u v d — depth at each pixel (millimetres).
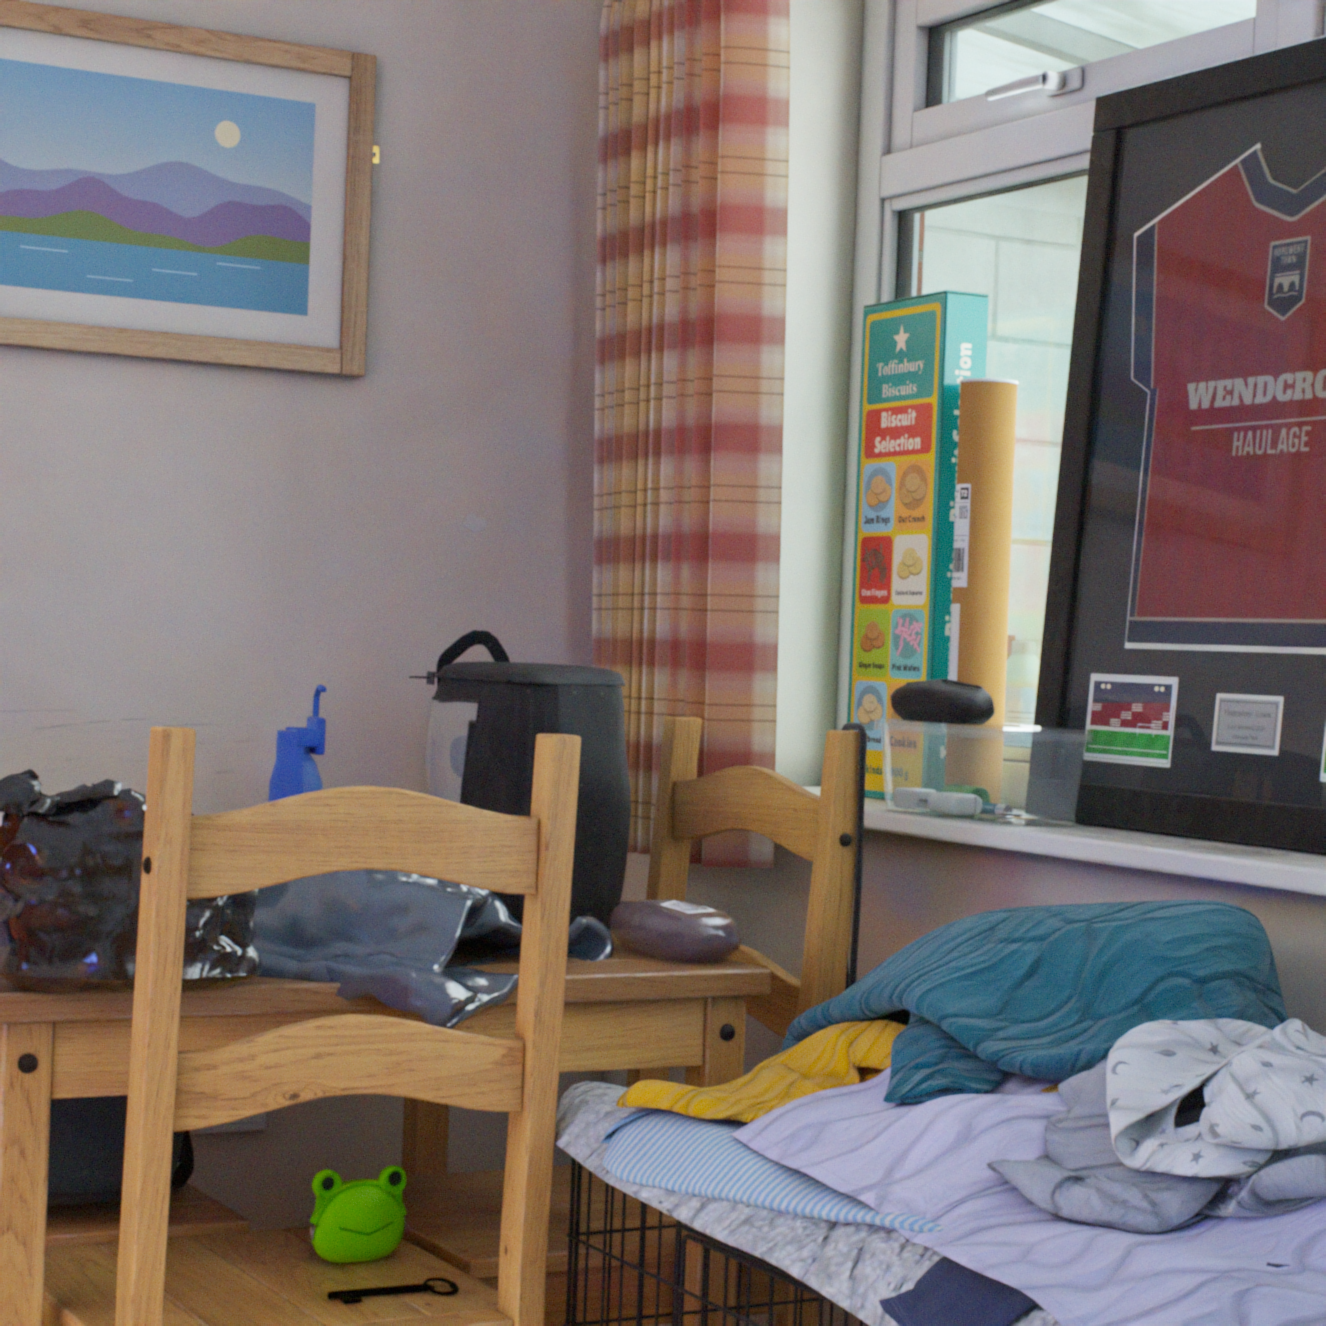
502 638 3694
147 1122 2244
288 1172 3559
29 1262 2385
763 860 3298
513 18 3677
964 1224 1966
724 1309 2254
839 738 2864
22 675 3365
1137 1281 1801
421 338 3622
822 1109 2256
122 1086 2429
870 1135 2162
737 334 3283
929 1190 2028
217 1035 2472
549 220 3713
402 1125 3640
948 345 3243
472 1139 3692
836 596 3609
